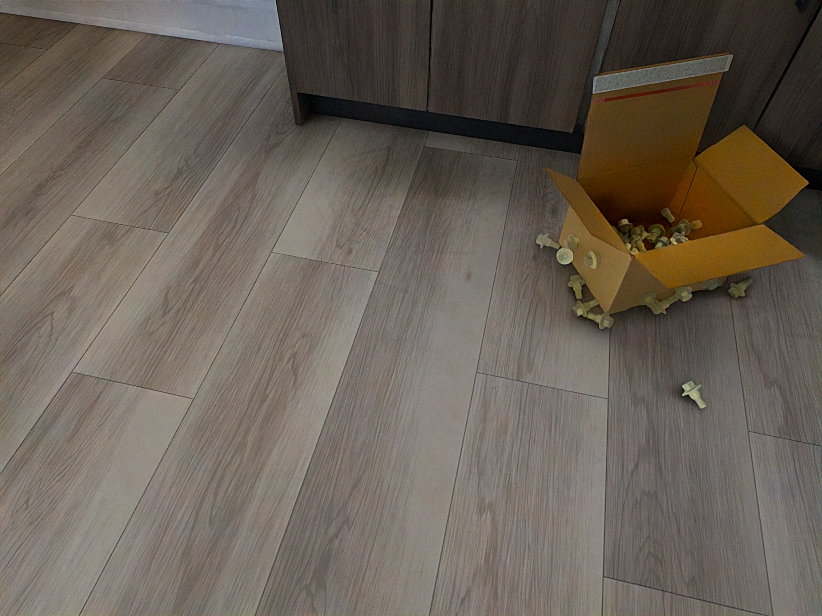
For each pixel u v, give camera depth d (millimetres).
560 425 981
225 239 1235
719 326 1116
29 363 1037
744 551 860
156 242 1226
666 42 1120
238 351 1061
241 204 1303
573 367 1052
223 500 893
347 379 1029
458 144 1452
